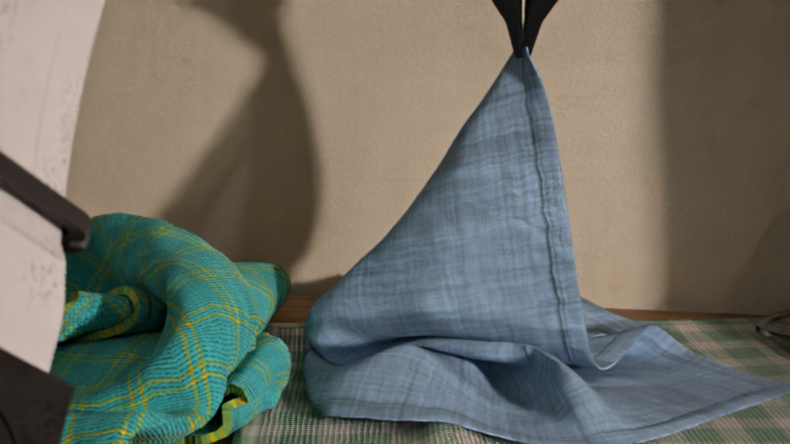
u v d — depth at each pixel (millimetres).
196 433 712
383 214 970
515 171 778
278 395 750
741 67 938
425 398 735
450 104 954
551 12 939
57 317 299
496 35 944
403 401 733
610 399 767
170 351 694
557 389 750
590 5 937
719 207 956
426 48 948
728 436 739
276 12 950
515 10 744
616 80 945
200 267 743
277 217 975
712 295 967
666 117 947
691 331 904
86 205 981
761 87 940
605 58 943
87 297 750
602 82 945
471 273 783
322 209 972
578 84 947
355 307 802
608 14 937
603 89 946
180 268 739
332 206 971
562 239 774
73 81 313
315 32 951
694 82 942
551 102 950
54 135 307
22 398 291
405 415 723
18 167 283
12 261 285
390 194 968
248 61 957
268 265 860
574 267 774
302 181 969
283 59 955
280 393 753
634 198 958
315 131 963
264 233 978
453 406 733
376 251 801
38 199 290
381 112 958
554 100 950
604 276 969
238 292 738
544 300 780
